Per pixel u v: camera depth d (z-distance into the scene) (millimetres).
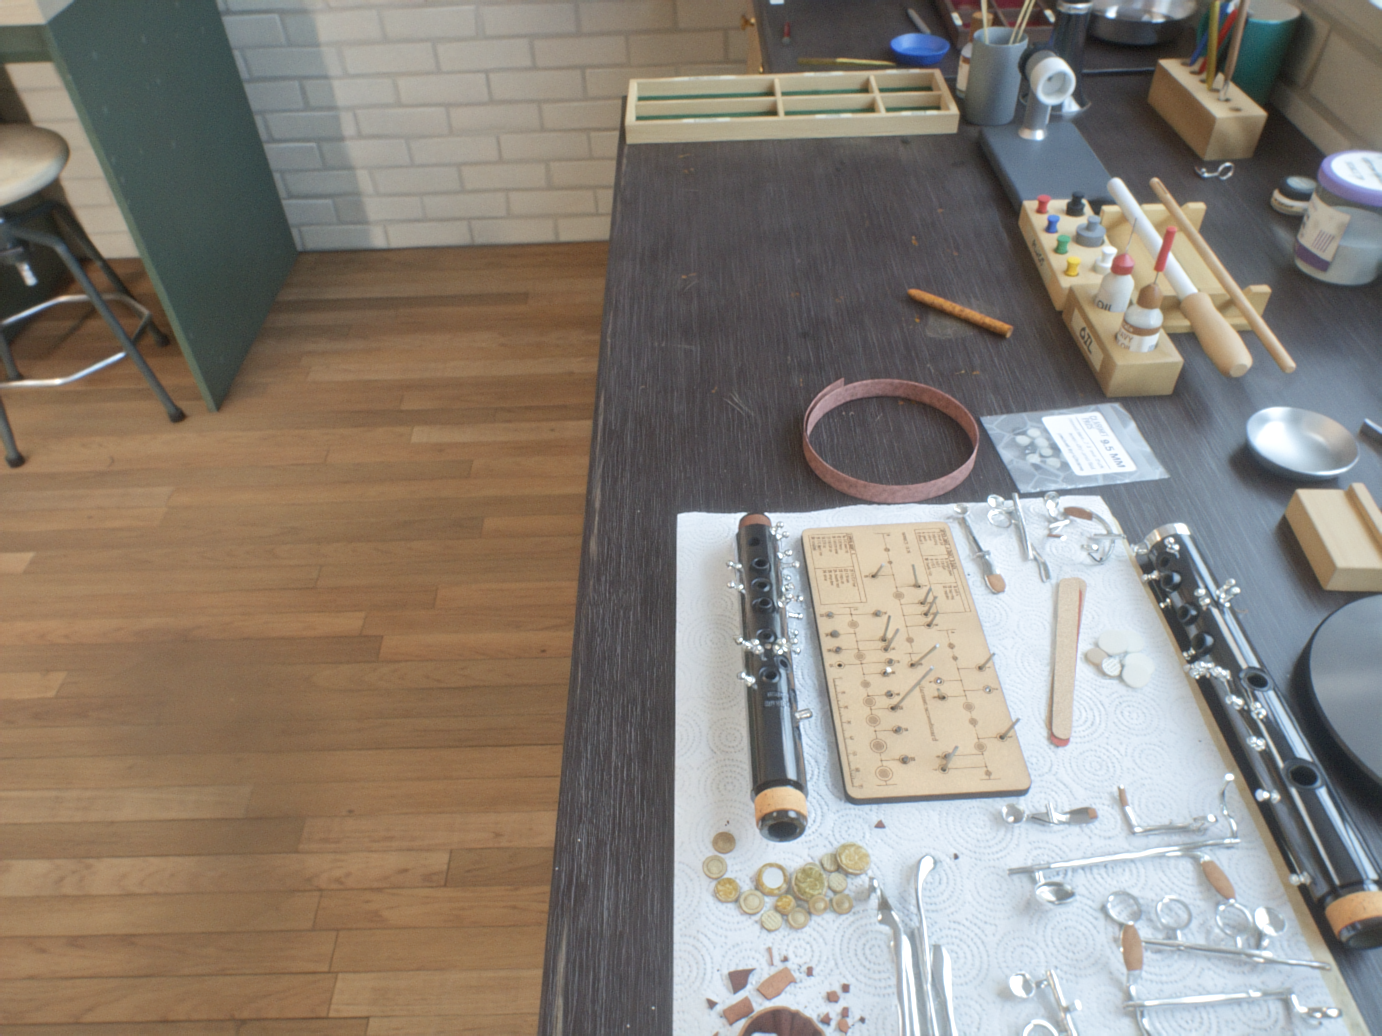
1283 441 738
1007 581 648
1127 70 1240
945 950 481
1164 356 767
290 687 1717
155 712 1690
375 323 2502
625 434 774
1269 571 653
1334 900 476
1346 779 546
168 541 1979
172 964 1388
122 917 1438
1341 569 626
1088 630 617
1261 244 938
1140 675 586
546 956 494
